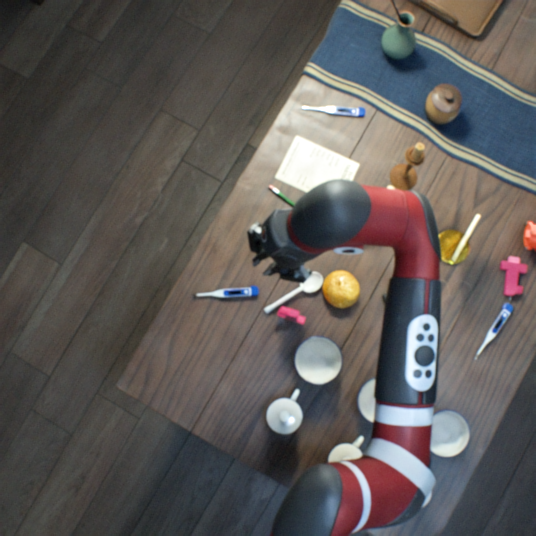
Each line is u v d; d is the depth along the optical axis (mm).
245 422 1505
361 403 1493
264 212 1585
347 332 1538
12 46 2462
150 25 2472
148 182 2368
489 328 1539
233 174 2372
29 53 2456
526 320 1542
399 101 1630
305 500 985
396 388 1076
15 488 2192
